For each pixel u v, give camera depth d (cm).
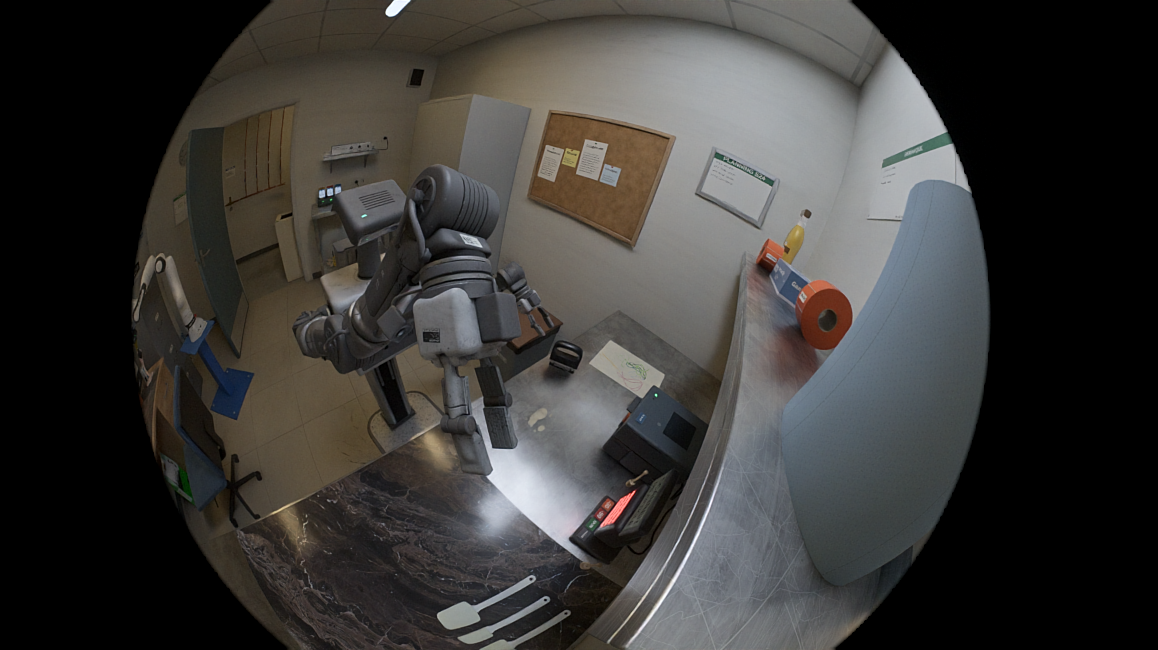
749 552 5.9
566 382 91.4
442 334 17.3
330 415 119.1
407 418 119.0
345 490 38.9
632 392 95.1
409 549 35.1
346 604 14.6
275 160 153.5
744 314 28.0
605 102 103.6
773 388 16.0
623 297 140.7
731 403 14.6
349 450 109.0
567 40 94.8
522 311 85.8
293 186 135.7
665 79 80.2
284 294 174.2
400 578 28.1
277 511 22.0
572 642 24.1
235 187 109.1
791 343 25.0
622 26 74.0
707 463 11.5
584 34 87.5
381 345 29.8
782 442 11.4
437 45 131.2
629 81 90.8
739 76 58.5
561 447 70.4
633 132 101.7
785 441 11.1
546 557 43.4
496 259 195.8
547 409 80.2
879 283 7.2
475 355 18.9
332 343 29.5
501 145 135.9
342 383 140.9
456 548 39.7
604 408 86.0
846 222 43.0
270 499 52.1
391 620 17.4
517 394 81.8
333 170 166.3
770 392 15.5
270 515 19.4
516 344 141.7
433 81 182.1
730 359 22.4
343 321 28.5
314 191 160.8
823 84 32.1
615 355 110.0
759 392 15.1
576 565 42.7
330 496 35.4
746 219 86.0
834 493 5.4
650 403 69.5
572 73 105.2
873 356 6.2
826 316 27.8
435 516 44.4
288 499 61.7
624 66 87.6
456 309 17.1
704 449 13.5
